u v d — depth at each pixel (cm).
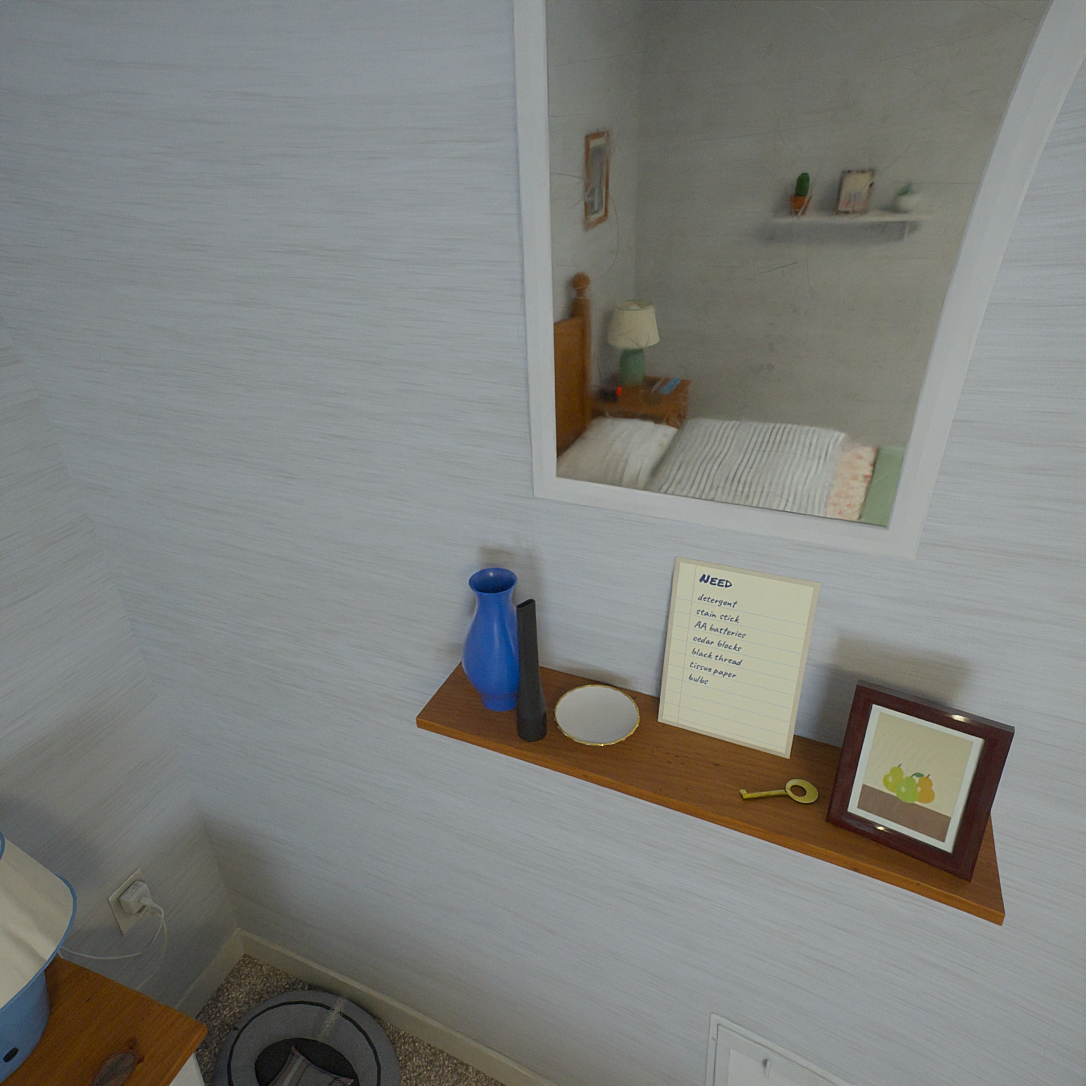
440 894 150.9
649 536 91.3
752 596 88.6
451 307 87.8
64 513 134.4
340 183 86.3
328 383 100.8
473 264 84.1
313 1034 178.6
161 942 175.4
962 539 76.8
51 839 145.3
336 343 97.1
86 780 148.8
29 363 124.1
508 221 80.2
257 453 112.9
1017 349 67.5
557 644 106.2
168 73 89.1
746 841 109.1
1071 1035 101.2
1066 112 60.3
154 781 163.5
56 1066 126.9
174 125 92.0
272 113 85.9
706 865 114.9
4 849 114.5
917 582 80.7
